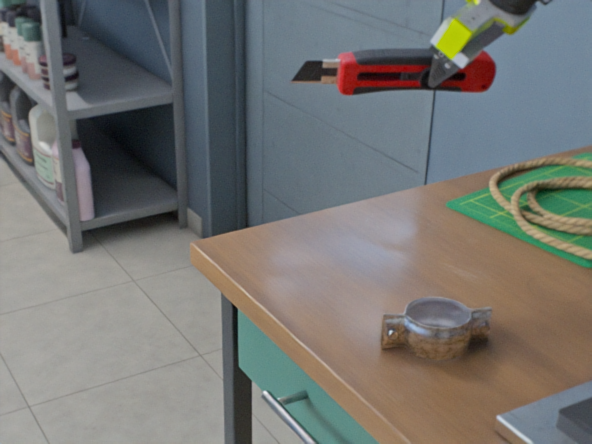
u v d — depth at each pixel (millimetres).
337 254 1047
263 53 2473
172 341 2358
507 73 1514
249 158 2703
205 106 2610
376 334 896
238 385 1156
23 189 3252
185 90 2720
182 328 2413
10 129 3328
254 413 2085
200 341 2356
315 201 2417
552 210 1136
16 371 2249
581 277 991
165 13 2713
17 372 2245
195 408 2105
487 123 1586
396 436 765
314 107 2305
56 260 2766
